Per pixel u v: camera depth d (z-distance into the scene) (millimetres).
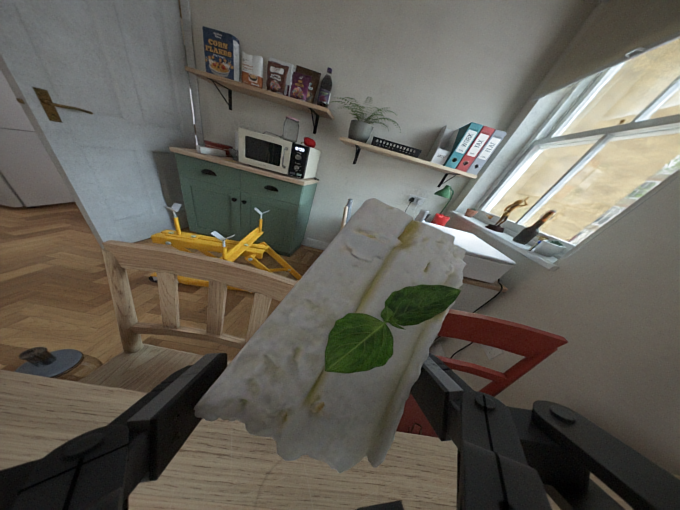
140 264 382
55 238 1334
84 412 219
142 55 1118
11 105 1303
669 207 530
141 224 1491
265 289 401
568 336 626
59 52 868
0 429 194
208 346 940
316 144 1579
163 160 1454
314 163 1504
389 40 1202
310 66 1299
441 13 1123
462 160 1338
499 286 879
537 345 433
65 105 902
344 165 1661
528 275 834
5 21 733
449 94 1335
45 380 234
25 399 216
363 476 228
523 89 1294
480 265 813
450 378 71
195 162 1353
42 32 812
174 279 407
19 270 1053
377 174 1686
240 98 1431
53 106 905
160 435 52
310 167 1451
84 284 1074
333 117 1437
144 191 1425
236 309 1177
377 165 1642
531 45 1173
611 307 560
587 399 534
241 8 1166
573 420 51
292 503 198
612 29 897
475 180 1569
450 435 62
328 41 1223
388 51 1231
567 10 1085
